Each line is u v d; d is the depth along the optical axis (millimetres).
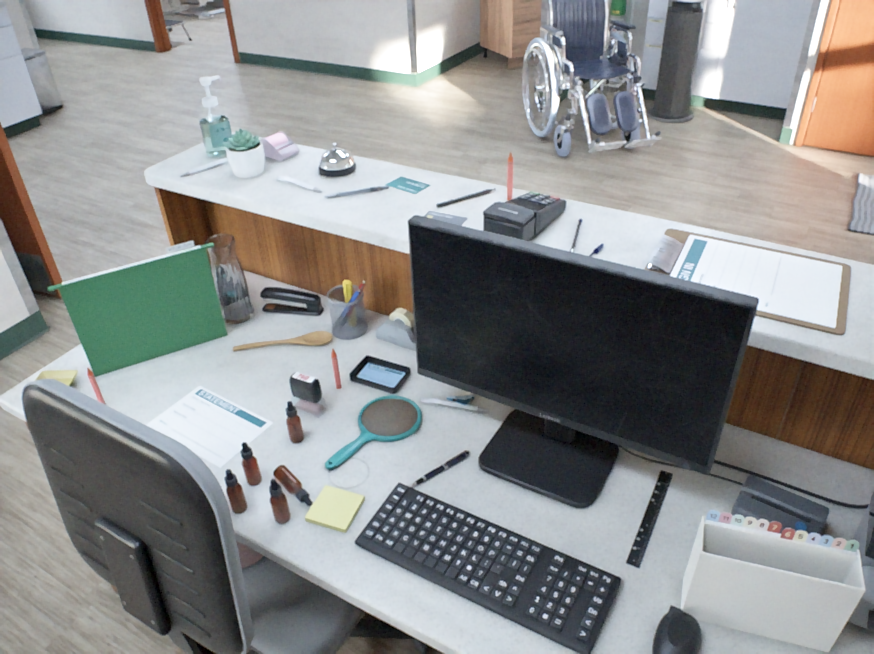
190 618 1097
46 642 1783
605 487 1205
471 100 5217
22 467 2300
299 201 1460
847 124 4120
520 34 5682
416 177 1538
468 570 1060
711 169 4062
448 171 4155
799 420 1240
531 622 992
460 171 4148
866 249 3266
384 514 1150
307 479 1244
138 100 5559
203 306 1541
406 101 5250
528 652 967
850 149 4184
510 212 1257
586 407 1138
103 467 1012
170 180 1583
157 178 1602
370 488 1222
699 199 3746
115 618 1838
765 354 1207
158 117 5186
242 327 1634
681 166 4109
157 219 3779
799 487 1186
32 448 2373
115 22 6922
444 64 5819
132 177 4270
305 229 1645
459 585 1046
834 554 909
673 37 4441
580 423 1164
